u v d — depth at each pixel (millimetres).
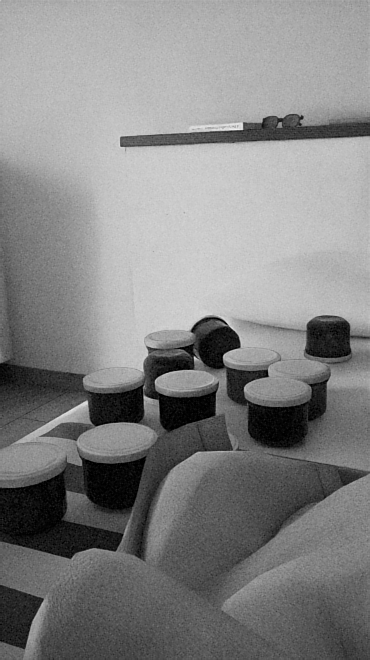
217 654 277
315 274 1303
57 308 2486
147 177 1936
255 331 1381
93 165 2262
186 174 1878
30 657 256
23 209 2444
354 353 1197
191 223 1908
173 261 1965
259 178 1785
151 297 2031
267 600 365
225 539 453
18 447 679
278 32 1880
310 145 1702
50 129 2305
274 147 1746
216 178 1840
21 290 2543
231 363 944
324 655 335
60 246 2409
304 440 845
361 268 1343
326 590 371
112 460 655
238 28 1928
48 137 2317
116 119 2180
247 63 1941
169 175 1903
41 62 2255
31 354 2601
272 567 428
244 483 506
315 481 545
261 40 1907
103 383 875
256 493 510
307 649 337
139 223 1986
